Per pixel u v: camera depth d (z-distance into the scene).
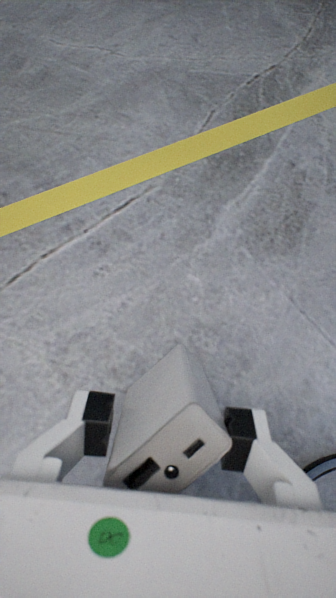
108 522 0.112
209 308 0.377
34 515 0.111
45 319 0.363
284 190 0.424
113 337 0.362
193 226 0.403
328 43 0.497
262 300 0.383
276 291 0.387
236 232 0.404
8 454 0.325
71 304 0.369
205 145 0.435
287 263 0.397
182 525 0.114
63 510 0.113
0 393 0.340
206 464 0.150
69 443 0.147
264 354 0.366
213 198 0.415
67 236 0.390
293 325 0.377
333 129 0.454
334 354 0.371
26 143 0.420
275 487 0.137
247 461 0.159
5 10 0.477
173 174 0.421
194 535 0.112
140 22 0.486
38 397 0.341
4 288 0.369
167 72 0.464
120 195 0.409
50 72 0.452
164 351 0.361
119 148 0.426
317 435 0.347
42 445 0.139
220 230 0.404
